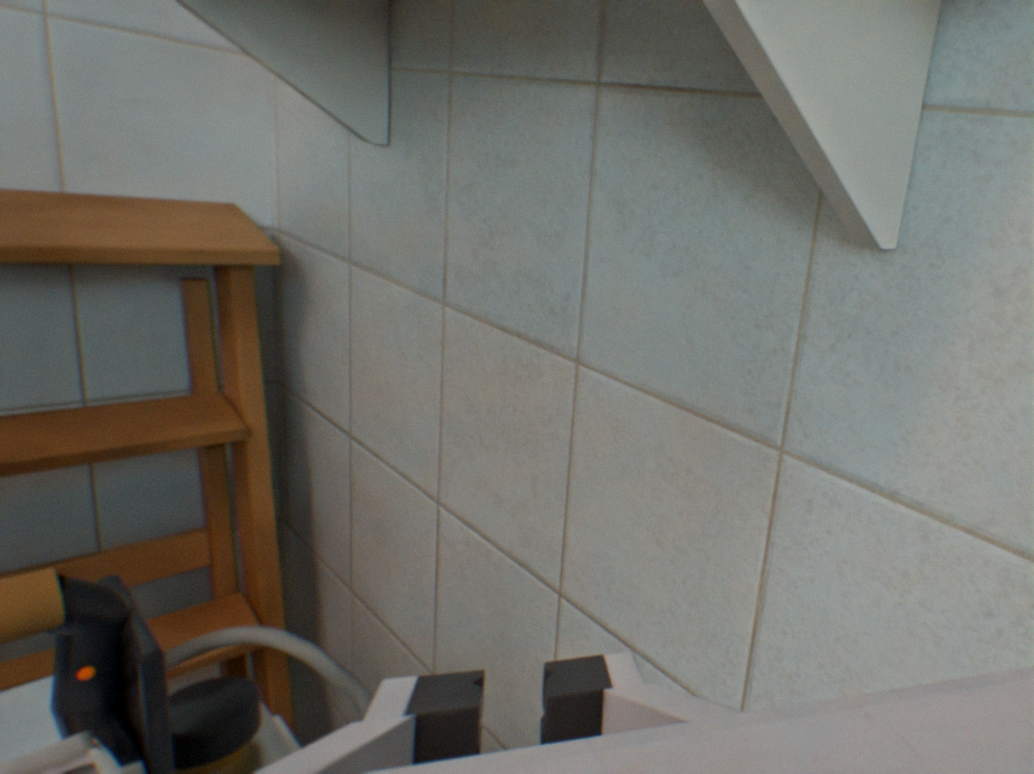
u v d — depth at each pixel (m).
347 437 0.788
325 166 0.747
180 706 0.428
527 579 0.594
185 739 0.411
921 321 0.349
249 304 0.767
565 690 0.105
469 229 0.590
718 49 0.409
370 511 0.772
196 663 0.752
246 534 0.814
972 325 0.333
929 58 0.329
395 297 0.683
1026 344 0.319
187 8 0.530
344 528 0.822
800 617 0.416
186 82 0.765
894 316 0.358
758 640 0.439
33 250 0.606
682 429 0.460
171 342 0.812
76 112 0.706
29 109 0.681
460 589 0.667
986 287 0.327
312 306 0.809
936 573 0.359
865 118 0.300
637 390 0.483
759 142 0.398
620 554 0.514
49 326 0.730
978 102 0.321
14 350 0.714
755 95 0.396
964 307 0.335
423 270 0.644
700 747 0.073
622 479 0.503
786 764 0.070
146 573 0.777
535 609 0.591
